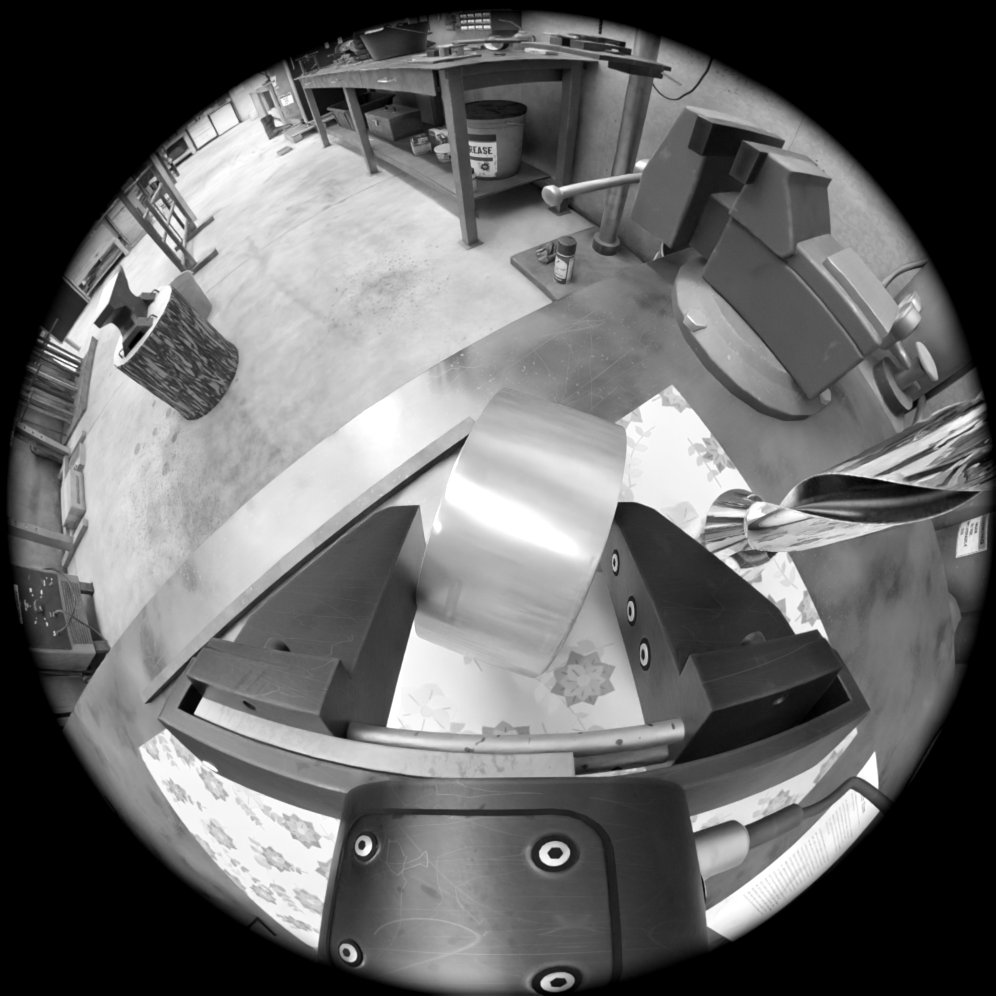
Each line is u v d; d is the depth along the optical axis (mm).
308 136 1919
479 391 238
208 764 51
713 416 232
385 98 1259
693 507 217
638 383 237
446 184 1199
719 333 222
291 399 1201
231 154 2176
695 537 168
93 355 1426
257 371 1241
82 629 836
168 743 182
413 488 226
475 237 1300
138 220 733
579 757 62
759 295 187
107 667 195
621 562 107
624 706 194
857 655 188
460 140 807
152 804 159
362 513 216
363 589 88
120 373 1342
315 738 52
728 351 221
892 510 59
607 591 209
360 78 697
